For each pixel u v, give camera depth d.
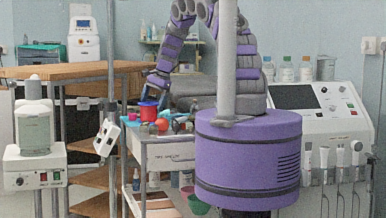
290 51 3.276
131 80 2.754
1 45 4.592
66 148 3.019
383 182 2.415
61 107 2.967
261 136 1.383
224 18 1.354
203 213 1.894
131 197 2.103
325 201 1.974
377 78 2.427
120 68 2.663
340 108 2.010
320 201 1.967
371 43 2.396
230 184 1.418
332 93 2.054
